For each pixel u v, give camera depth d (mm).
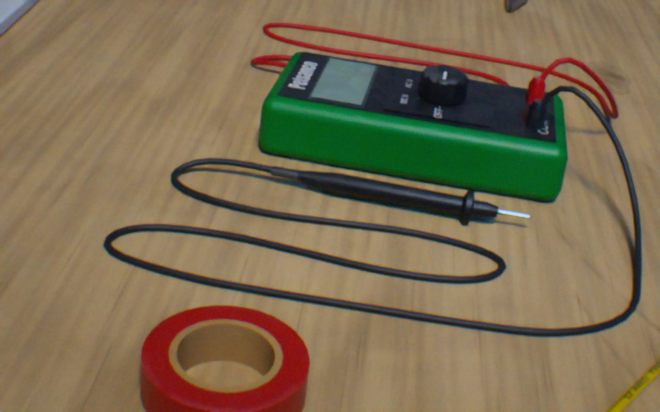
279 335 393
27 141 552
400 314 443
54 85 625
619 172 609
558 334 442
